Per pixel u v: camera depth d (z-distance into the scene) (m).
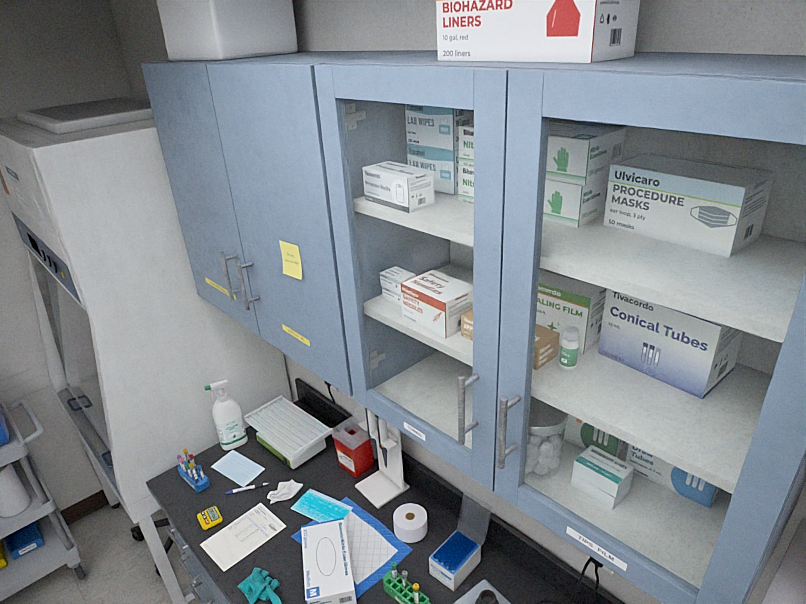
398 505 1.705
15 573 2.340
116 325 1.691
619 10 0.670
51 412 2.605
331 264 1.087
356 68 0.828
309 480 1.817
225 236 1.421
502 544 1.528
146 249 1.683
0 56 2.050
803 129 0.451
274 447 1.890
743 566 0.647
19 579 2.284
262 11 1.242
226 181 1.299
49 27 2.130
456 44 0.780
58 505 2.768
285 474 1.847
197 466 1.774
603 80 0.562
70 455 2.734
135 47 2.212
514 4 0.696
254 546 1.590
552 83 0.605
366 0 1.192
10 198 2.041
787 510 0.695
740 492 0.616
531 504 0.902
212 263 1.559
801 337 0.512
